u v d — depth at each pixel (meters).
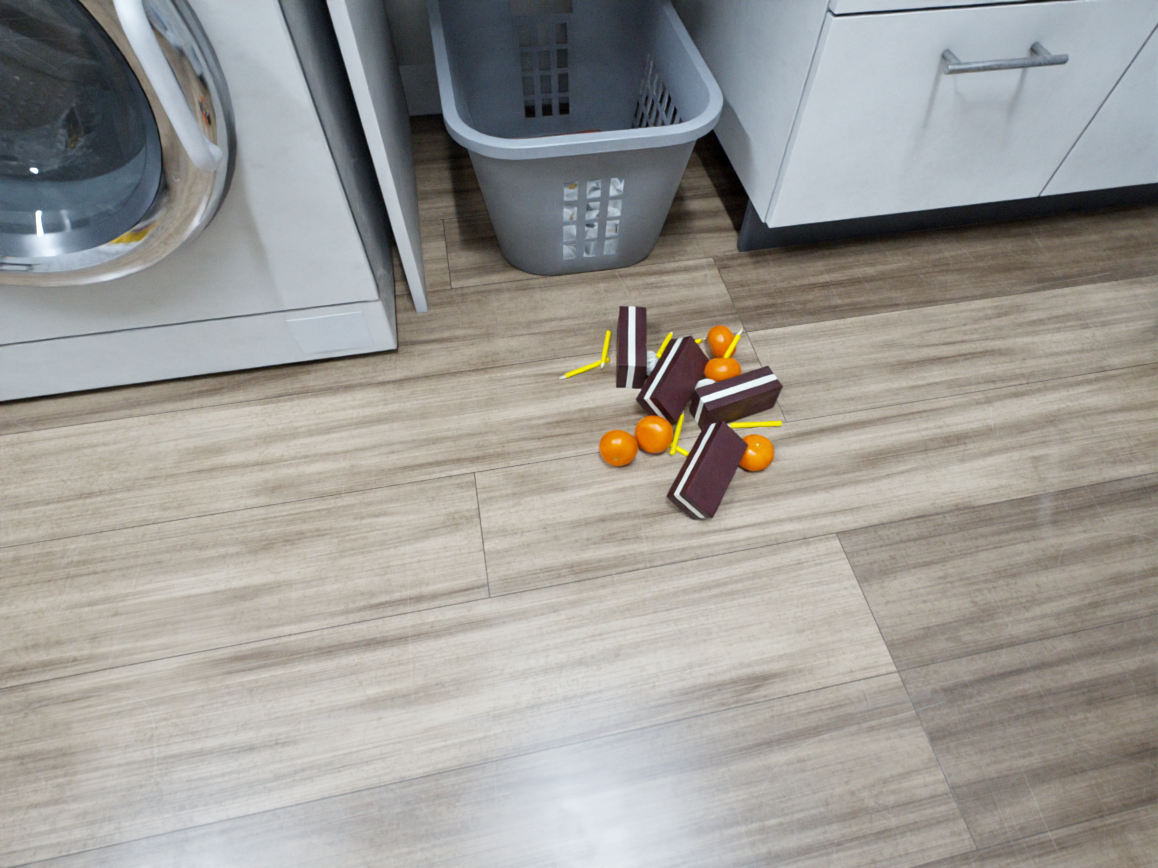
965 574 0.806
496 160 0.860
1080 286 1.100
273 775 0.664
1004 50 0.829
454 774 0.669
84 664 0.719
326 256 0.800
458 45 1.109
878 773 0.681
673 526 0.832
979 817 0.661
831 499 0.860
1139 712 0.721
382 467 0.868
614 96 1.237
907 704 0.719
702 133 0.866
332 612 0.758
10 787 0.652
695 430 0.915
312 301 0.853
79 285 0.717
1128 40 0.853
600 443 0.854
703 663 0.738
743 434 0.913
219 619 0.750
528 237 0.991
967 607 0.783
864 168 0.940
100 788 0.654
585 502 0.847
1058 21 0.811
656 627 0.759
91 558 0.786
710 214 1.178
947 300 1.073
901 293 1.079
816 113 0.849
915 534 0.835
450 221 1.147
